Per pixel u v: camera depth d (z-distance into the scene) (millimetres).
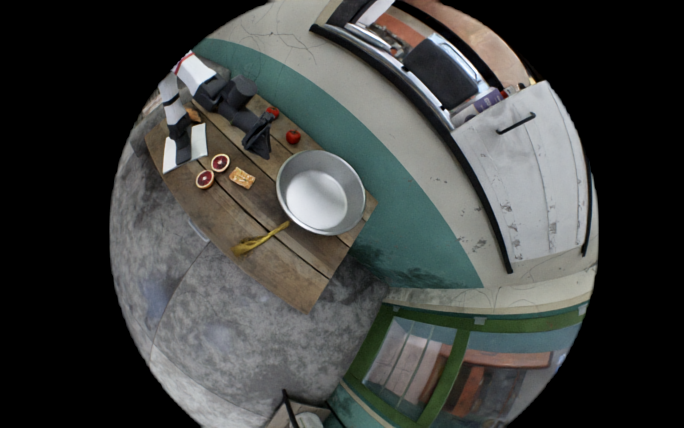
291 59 365
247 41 268
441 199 593
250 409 630
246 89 199
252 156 487
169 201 736
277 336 1015
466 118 356
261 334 956
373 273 1626
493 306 711
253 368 824
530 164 269
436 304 1091
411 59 282
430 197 616
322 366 1114
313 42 290
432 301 1141
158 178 660
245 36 234
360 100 441
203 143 372
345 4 136
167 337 480
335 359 1193
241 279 992
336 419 763
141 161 480
